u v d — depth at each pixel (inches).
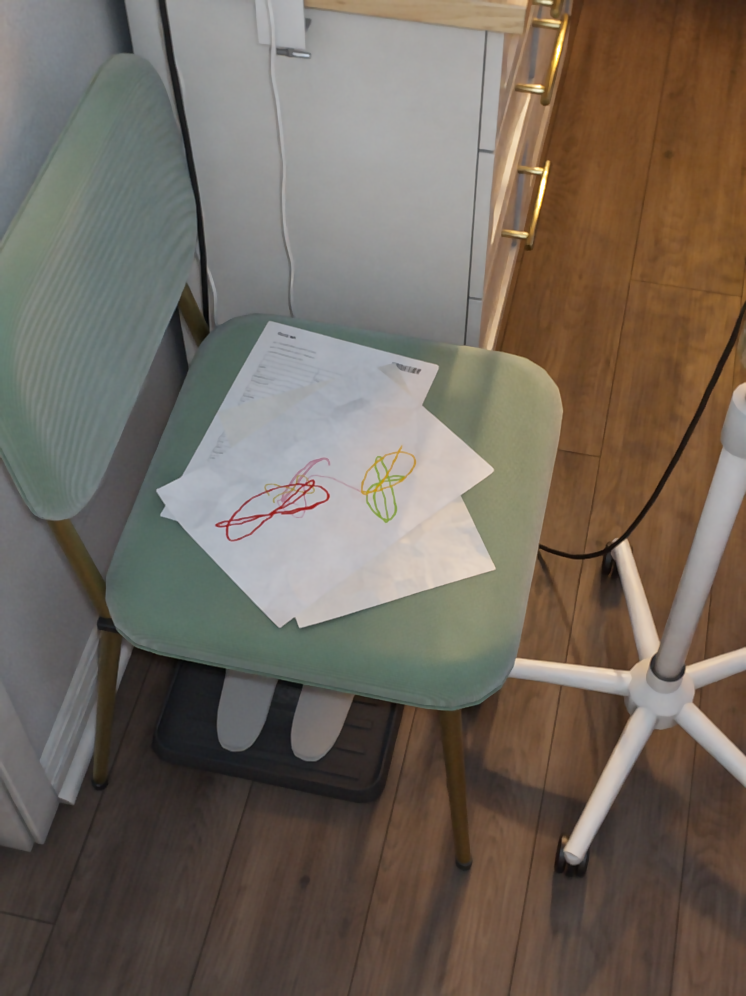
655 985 63.30
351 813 68.35
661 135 97.98
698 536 56.64
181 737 70.60
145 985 63.54
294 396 60.47
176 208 55.78
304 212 64.99
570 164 96.28
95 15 56.77
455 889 66.04
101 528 69.06
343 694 71.50
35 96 52.53
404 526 56.32
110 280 50.36
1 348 43.93
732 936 64.58
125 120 50.34
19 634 60.80
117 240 50.58
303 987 63.41
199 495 57.42
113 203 49.99
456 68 56.59
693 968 63.73
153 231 53.65
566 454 81.34
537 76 75.68
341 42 56.86
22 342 44.73
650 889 65.94
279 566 55.32
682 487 79.84
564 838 65.60
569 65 102.72
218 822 68.15
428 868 66.66
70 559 53.90
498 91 57.08
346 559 55.42
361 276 67.54
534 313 88.01
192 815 68.38
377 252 65.99
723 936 64.59
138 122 51.40
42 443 47.07
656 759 69.88
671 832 67.60
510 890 65.98
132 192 51.41
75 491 49.97
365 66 57.54
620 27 105.37
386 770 69.06
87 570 54.49
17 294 44.41
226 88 60.15
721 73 101.99
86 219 48.14
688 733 66.84
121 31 59.86
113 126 49.58
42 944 64.70
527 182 82.91
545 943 64.48
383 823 68.03
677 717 66.73
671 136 97.91
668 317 87.69
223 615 54.18
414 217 63.66
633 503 79.22
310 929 64.98
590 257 90.91
